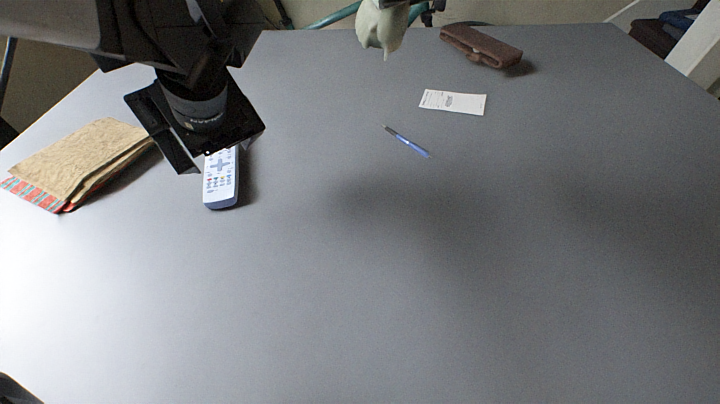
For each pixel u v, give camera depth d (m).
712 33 0.797
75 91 0.752
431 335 0.361
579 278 0.403
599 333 0.359
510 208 0.482
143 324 0.379
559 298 0.387
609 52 0.814
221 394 0.328
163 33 0.208
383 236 0.454
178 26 0.215
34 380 0.342
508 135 0.601
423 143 0.592
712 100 0.658
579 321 0.368
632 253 0.426
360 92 0.719
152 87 0.342
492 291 0.395
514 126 0.619
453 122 0.633
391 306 0.385
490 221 0.467
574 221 0.463
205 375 0.340
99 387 0.336
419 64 0.801
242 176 0.545
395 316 0.377
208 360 0.350
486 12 1.538
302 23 1.598
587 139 0.586
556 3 1.502
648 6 1.489
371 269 0.419
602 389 0.323
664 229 0.450
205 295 0.401
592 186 0.508
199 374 0.341
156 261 0.436
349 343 0.358
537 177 0.525
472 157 0.562
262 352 0.354
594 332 0.359
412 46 0.872
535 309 0.378
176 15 0.212
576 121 0.624
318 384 0.332
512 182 0.518
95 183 0.511
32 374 0.346
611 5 1.505
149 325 0.378
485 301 0.386
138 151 0.561
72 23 0.169
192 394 0.329
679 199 0.485
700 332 0.357
